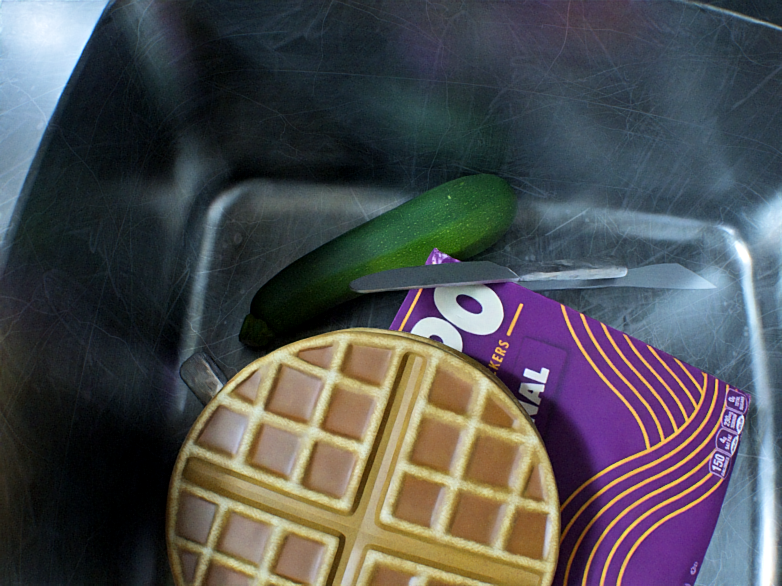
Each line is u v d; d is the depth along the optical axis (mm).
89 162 253
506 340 330
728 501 353
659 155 370
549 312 337
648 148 365
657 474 294
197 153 376
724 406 310
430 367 270
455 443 262
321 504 255
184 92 328
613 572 276
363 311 402
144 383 339
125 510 312
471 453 260
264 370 270
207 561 247
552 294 409
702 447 298
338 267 370
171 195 361
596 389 317
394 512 254
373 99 350
